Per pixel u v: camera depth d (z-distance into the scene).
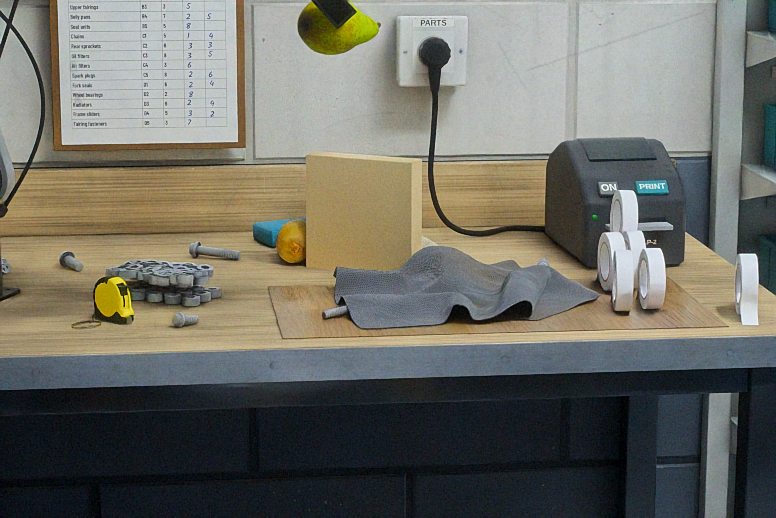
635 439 2.465
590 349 1.876
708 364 1.893
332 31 1.843
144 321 1.944
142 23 2.331
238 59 2.355
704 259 2.245
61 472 2.456
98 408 1.875
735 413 2.532
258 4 2.369
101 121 2.348
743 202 2.475
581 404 2.522
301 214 2.403
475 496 2.530
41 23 2.341
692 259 2.245
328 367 1.848
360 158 2.143
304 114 2.402
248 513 2.497
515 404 2.511
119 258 2.242
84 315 1.968
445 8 2.396
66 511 2.467
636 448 2.468
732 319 1.958
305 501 2.502
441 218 2.359
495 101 2.427
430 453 2.510
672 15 2.432
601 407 2.526
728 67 2.419
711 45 2.446
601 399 2.524
